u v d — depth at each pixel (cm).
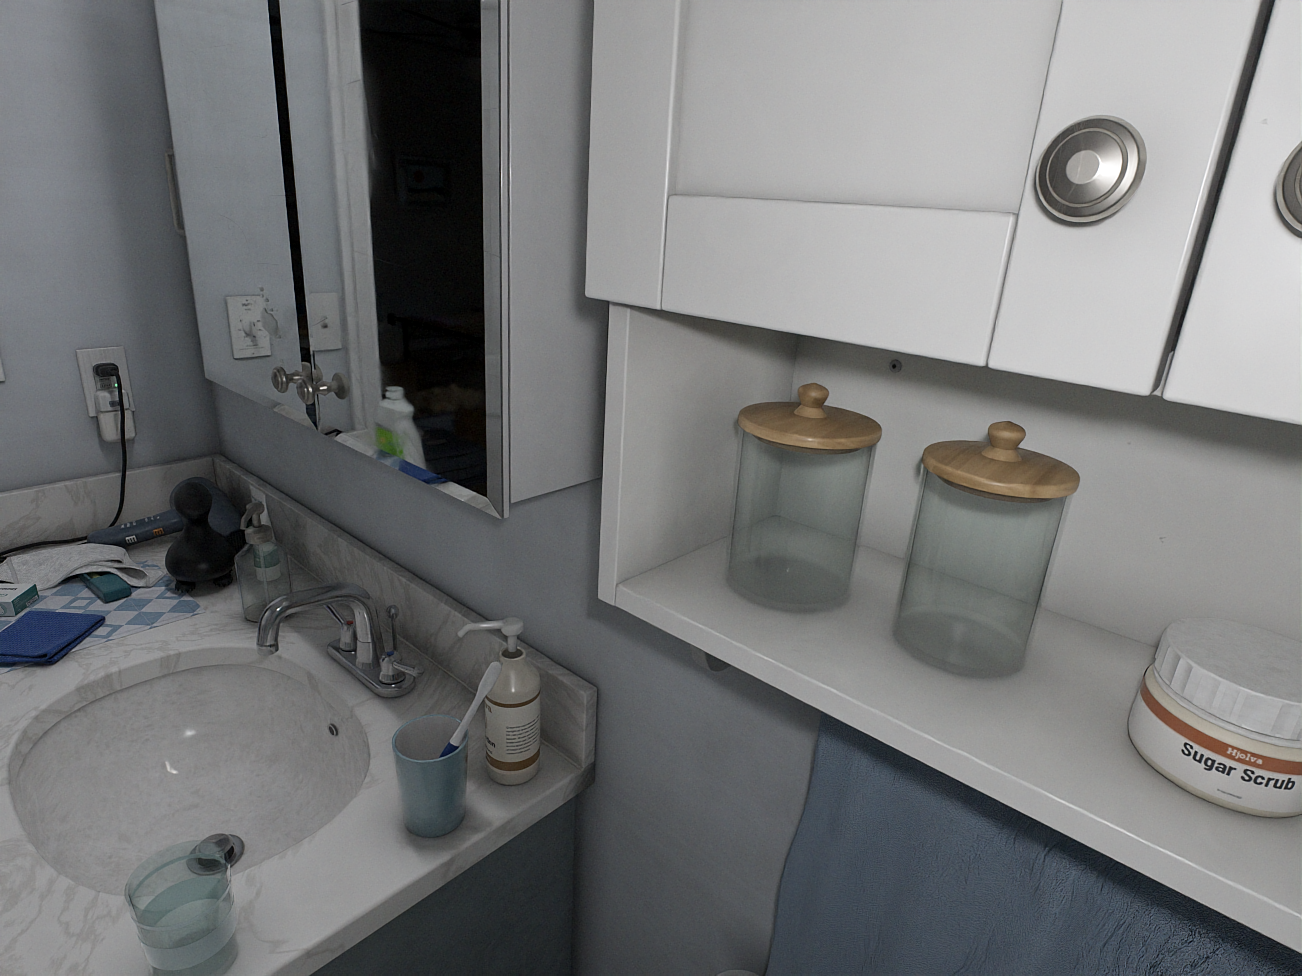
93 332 125.2
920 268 29.0
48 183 115.4
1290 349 22.3
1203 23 21.9
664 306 37.8
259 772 101.5
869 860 55.4
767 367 54.4
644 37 34.9
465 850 73.8
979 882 49.4
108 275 124.6
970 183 27.8
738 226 34.0
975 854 48.8
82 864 84.7
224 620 108.7
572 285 64.9
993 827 47.8
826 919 57.9
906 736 36.5
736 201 33.7
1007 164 26.8
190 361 137.5
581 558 80.0
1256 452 39.7
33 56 109.9
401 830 74.9
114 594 110.8
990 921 49.4
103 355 126.8
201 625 107.0
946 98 27.7
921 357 50.5
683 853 79.9
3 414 119.2
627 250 38.6
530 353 63.5
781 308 33.5
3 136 110.0
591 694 82.1
